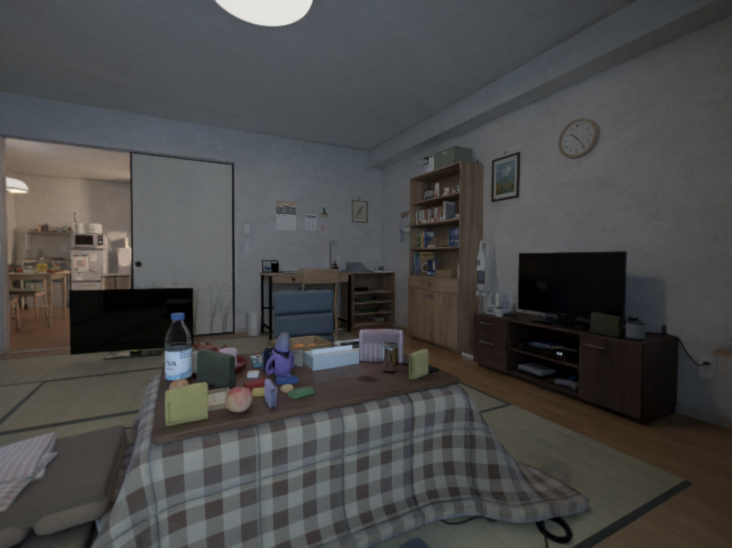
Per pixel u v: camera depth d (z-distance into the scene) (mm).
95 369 2805
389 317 4805
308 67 2812
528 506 1178
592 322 2147
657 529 1157
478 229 3332
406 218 4481
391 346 1446
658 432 1813
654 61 2137
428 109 3585
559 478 1424
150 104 3498
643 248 2196
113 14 2212
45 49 2586
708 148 1923
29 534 1000
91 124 3497
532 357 2767
